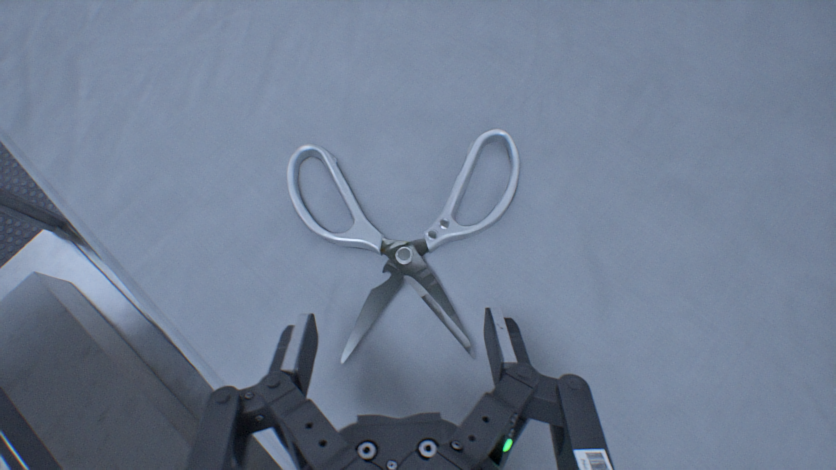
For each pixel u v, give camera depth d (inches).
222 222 12.53
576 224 11.68
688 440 9.65
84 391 33.02
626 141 12.46
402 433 5.85
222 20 15.46
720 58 13.24
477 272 11.41
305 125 13.54
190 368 36.99
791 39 13.29
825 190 11.48
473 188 12.30
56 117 14.44
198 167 13.28
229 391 6.47
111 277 41.11
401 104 13.54
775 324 10.38
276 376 6.62
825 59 12.94
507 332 7.46
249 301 11.61
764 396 9.85
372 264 11.72
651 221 11.55
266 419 6.62
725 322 10.49
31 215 40.64
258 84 14.28
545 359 10.50
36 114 14.56
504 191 12.19
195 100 14.24
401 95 13.67
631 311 10.75
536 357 10.53
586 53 13.70
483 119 13.11
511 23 14.38
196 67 14.75
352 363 10.82
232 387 6.53
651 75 13.21
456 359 10.66
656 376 10.17
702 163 12.03
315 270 11.78
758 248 11.07
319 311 11.36
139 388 32.93
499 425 5.66
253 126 13.68
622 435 9.79
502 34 14.24
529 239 11.63
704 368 10.16
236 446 6.51
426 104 13.47
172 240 12.45
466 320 10.98
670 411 9.89
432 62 14.04
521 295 11.10
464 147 12.81
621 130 12.61
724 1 14.02
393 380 10.60
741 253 11.05
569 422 5.89
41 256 42.01
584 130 12.70
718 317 10.54
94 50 15.42
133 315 39.11
